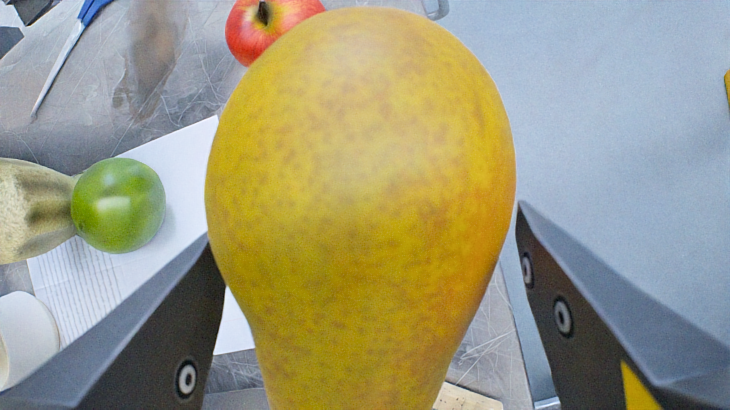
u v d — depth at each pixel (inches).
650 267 42.79
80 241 15.44
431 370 3.81
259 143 3.25
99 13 15.04
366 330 3.42
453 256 3.38
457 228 3.31
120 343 2.89
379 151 3.09
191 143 14.33
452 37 3.80
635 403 2.30
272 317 3.55
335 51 3.31
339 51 3.31
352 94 3.15
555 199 44.58
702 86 40.94
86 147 15.26
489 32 45.24
